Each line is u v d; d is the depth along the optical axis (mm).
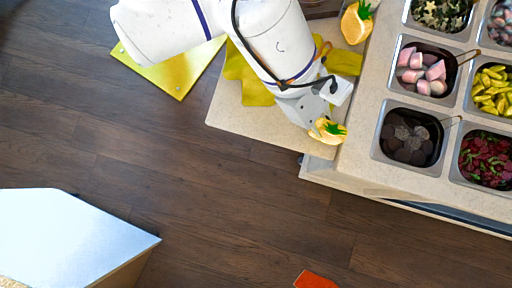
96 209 1348
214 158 1492
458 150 691
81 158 1491
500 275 1422
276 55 382
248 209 1458
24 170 1482
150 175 1480
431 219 1455
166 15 416
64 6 1602
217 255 1429
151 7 410
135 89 1540
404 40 727
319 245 1437
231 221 1450
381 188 1035
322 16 749
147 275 1416
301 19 376
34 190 1216
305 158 1318
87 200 1463
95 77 1548
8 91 1537
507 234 1173
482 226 1176
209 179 1478
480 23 738
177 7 416
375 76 718
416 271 1422
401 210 1460
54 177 1478
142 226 1447
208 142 1504
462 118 660
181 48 458
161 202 1462
